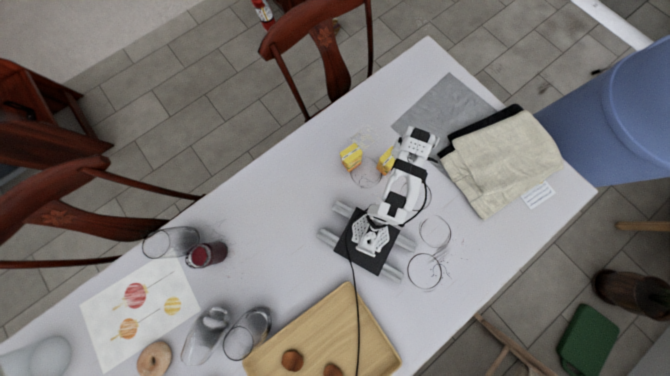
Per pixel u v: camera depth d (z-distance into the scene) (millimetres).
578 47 1593
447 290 590
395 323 574
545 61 1570
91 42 1641
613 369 1158
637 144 642
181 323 578
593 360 1138
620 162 714
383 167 600
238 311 583
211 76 1568
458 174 644
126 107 1520
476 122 679
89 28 1669
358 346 557
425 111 704
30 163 1224
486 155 645
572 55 1579
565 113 829
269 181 659
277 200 647
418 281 595
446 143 680
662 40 639
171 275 604
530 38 1614
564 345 1156
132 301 590
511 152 647
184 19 1680
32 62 1608
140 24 1673
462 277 596
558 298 1235
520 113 659
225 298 590
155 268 608
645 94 597
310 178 660
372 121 699
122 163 1432
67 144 1269
